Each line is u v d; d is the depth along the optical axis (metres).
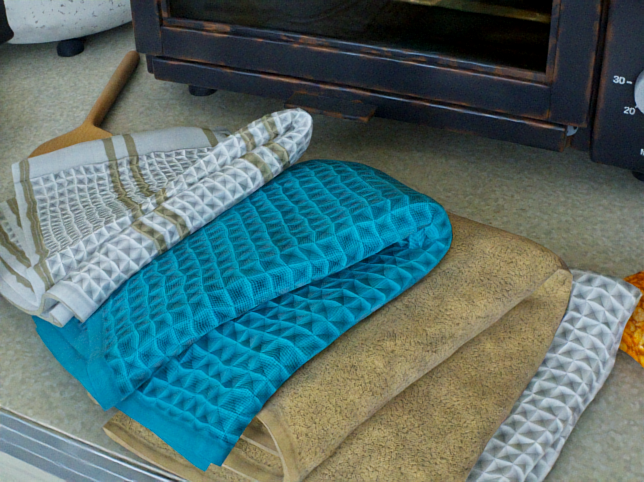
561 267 0.397
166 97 0.669
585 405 0.391
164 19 0.614
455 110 0.556
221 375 0.353
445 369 0.377
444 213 0.388
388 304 0.385
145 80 0.695
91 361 0.362
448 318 0.368
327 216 0.398
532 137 0.543
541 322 0.394
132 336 0.361
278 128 0.455
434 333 0.363
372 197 0.400
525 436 0.359
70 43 0.740
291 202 0.423
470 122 0.556
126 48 0.749
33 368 0.434
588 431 0.388
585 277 0.425
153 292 0.387
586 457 0.376
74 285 0.393
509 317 0.400
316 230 0.387
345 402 0.337
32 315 0.457
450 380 0.372
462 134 0.608
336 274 0.386
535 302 0.405
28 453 0.419
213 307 0.361
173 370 0.368
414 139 0.604
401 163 0.579
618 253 0.494
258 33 0.589
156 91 0.678
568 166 0.571
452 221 0.427
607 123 0.518
